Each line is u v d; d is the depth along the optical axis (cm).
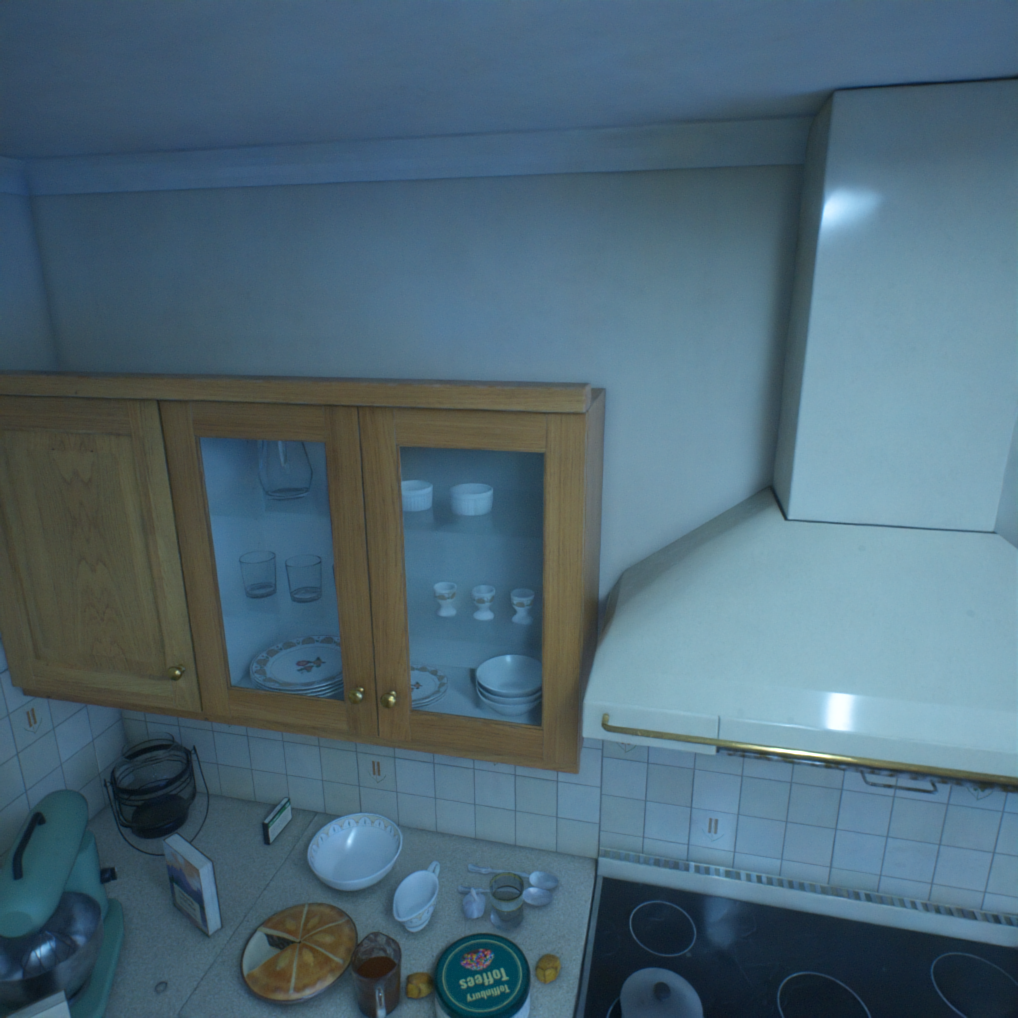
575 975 157.7
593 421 136.1
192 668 162.2
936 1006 150.3
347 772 200.7
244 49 91.4
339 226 159.3
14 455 157.2
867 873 172.9
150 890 180.8
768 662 119.2
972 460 120.0
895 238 113.7
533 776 186.9
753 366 147.7
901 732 112.3
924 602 119.0
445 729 151.1
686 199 141.9
